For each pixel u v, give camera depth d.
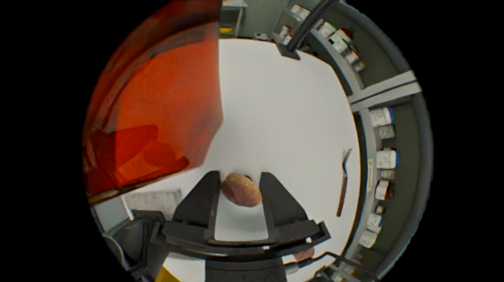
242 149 0.149
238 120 0.149
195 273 0.102
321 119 0.196
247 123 0.152
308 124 0.183
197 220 0.062
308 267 0.187
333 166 0.201
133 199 0.076
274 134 0.163
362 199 0.524
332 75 0.238
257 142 0.155
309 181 0.179
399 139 0.209
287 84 0.176
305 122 0.182
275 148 0.162
